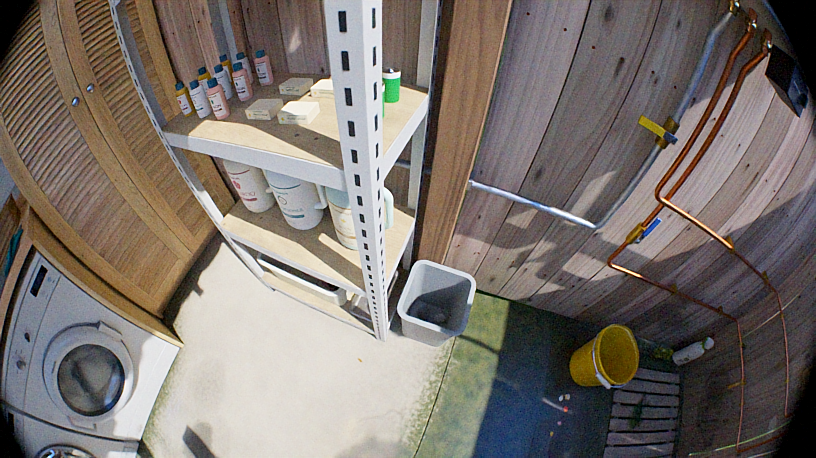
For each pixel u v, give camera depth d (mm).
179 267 1034
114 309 539
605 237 638
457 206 658
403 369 954
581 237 681
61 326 295
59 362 243
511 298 1088
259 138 372
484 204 745
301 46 534
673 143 310
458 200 641
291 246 702
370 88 232
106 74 392
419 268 905
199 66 655
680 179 368
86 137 408
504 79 456
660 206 442
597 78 362
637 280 694
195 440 672
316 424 807
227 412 781
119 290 685
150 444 582
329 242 714
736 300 455
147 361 692
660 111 327
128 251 721
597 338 770
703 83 215
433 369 955
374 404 869
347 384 909
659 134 320
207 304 1050
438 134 518
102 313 483
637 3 205
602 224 568
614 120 406
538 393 844
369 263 499
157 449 581
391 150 366
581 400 802
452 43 362
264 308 1068
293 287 1032
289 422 799
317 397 870
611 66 328
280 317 1051
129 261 737
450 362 971
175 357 872
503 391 873
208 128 405
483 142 594
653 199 474
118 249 667
